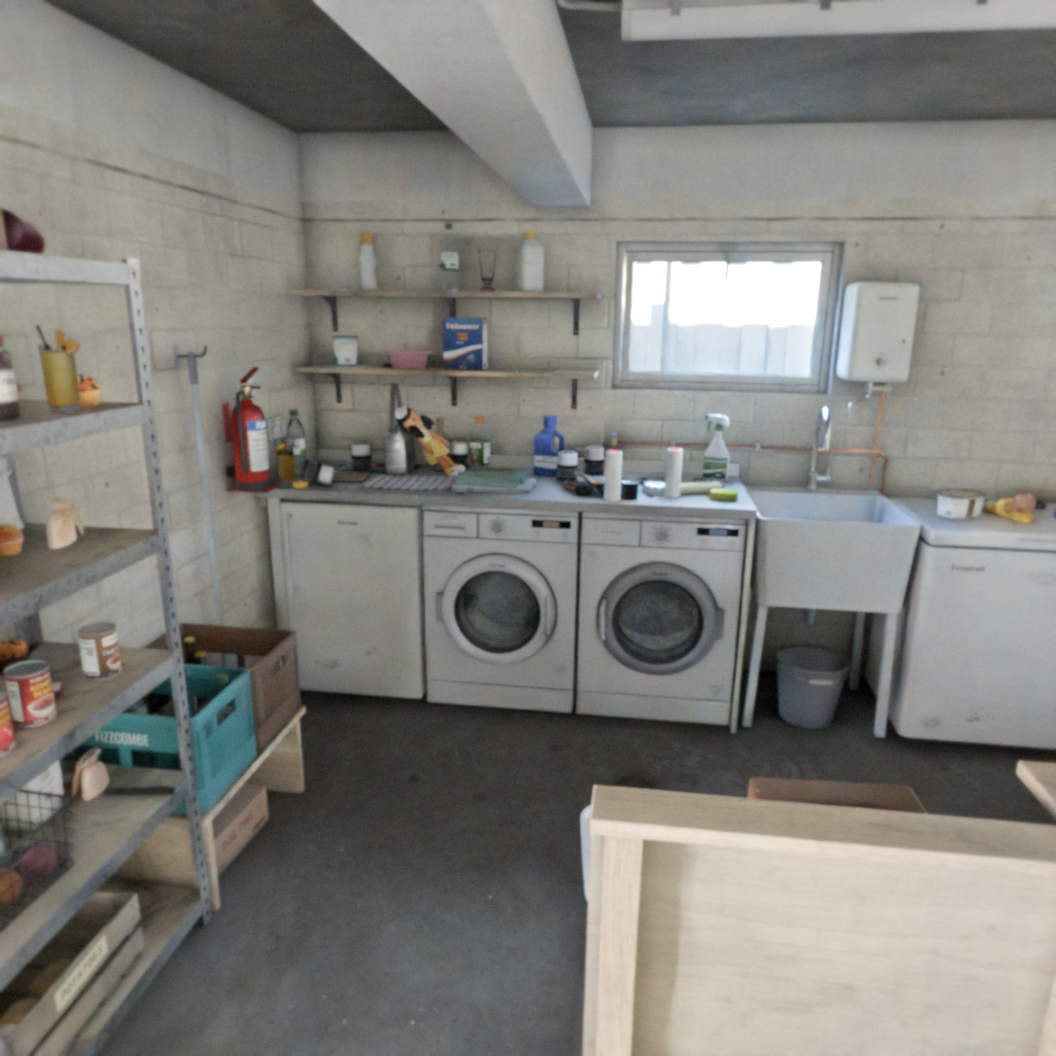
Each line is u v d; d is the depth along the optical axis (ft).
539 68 5.573
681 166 10.408
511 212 10.850
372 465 11.741
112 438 7.419
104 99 7.085
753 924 3.259
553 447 11.134
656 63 7.745
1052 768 3.419
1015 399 10.585
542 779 9.182
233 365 9.531
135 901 6.086
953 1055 3.290
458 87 5.125
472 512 10.091
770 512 11.015
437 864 7.746
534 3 5.218
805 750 9.865
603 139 10.453
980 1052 3.268
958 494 9.656
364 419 11.909
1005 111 9.371
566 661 10.417
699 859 3.214
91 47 6.891
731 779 9.228
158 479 5.926
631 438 11.429
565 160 7.551
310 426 11.828
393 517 10.121
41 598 4.822
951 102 9.011
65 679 5.824
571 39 7.098
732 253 10.750
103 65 7.051
